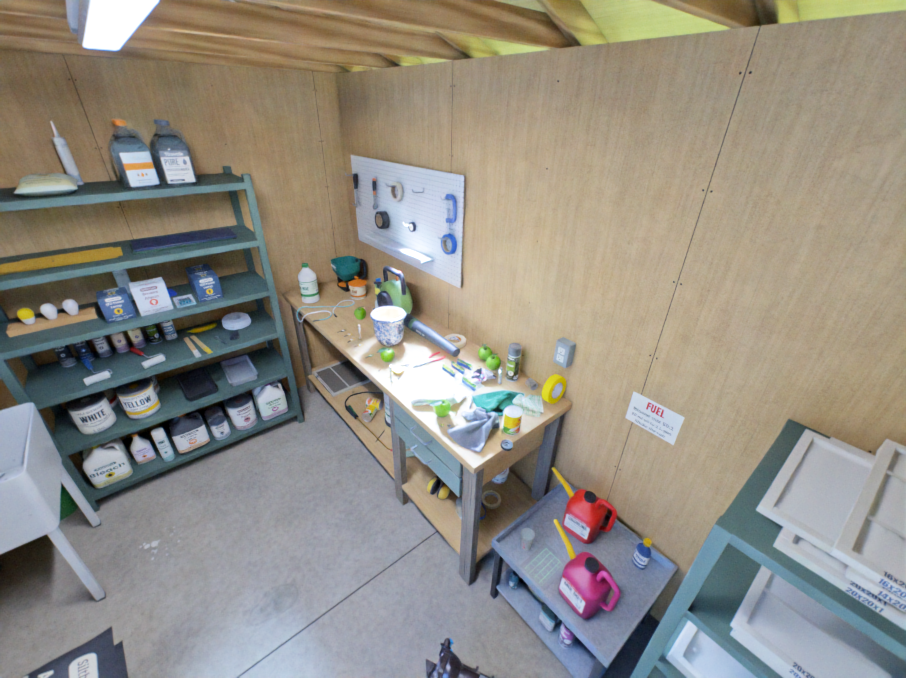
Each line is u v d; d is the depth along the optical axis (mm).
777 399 1225
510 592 1880
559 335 1824
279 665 1711
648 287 1433
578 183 1522
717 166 1164
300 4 890
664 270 1371
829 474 977
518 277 1913
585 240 1573
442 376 2050
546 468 2090
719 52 1082
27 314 1963
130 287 2088
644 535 1793
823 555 817
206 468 2634
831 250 1029
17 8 1005
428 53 1728
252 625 1841
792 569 804
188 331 2585
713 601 1048
